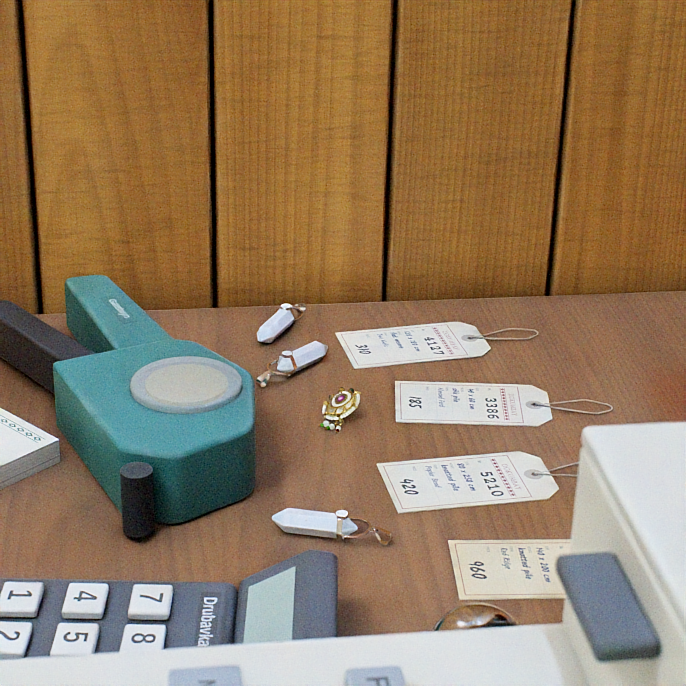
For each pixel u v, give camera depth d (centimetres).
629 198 105.3
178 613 70.5
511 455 87.3
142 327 92.0
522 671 44.8
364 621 73.4
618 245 106.8
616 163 104.1
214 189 103.1
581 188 104.5
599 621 38.1
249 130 99.5
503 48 99.5
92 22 95.2
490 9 98.3
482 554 78.5
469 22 98.4
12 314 93.8
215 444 79.7
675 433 43.2
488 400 92.9
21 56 95.8
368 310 103.8
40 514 80.8
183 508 79.8
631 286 108.3
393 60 100.1
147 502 77.8
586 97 101.7
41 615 70.1
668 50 101.1
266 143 100.1
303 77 98.5
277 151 100.4
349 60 98.4
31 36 95.0
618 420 91.3
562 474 85.4
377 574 76.8
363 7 97.1
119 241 101.6
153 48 96.4
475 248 105.4
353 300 105.8
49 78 96.3
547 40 99.7
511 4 98.3
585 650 44.0
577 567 40.1
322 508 82.0
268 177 101.1
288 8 96.4
